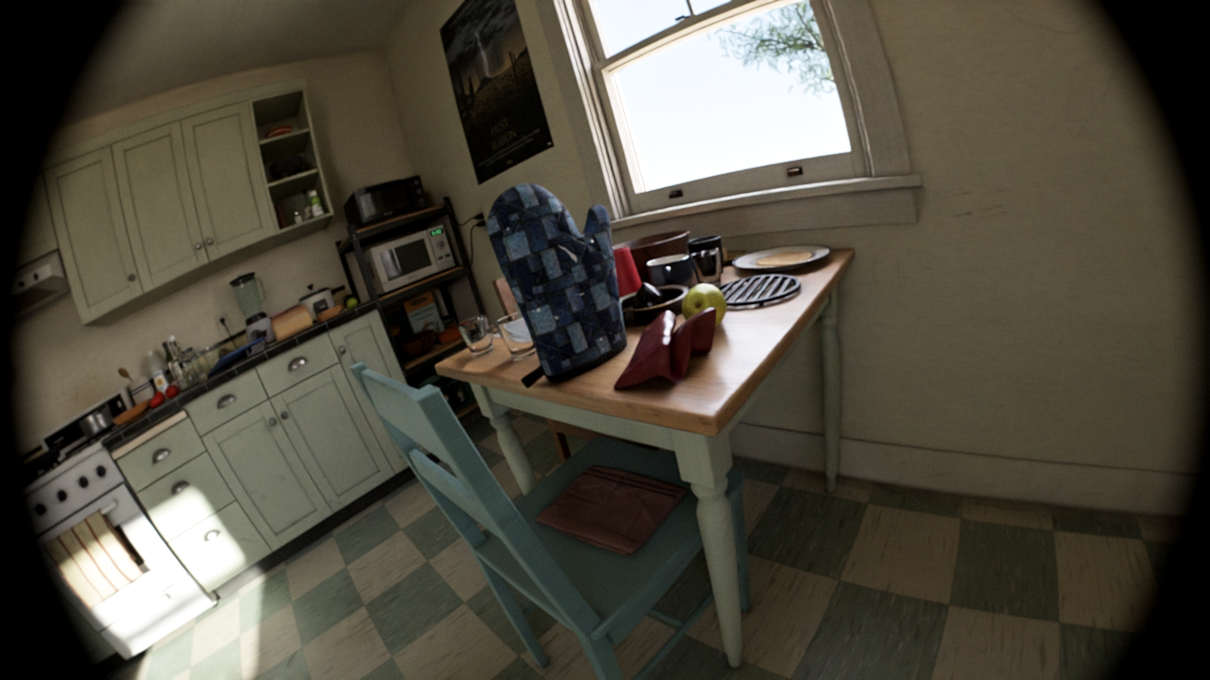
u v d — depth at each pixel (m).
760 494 1.247
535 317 0.542
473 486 0.363
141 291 1.008
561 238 0.540
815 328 1.087
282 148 1.543
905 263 0.839
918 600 0.689
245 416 1.248
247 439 1.256
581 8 1.163
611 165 1.335
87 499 0.667
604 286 0.592
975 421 0.831
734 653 0.687
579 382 0.561
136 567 0.755
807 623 0.769
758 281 0.770
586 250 0.566
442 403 0.339
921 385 0.920
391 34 1.815
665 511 0.689
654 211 1.316
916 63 0.603
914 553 0.814
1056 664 0.358
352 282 2.072
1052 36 0.355
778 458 1.342
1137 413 0.462
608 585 0.566
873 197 0.815
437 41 1.595
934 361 0.872
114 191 0.833
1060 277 0.559
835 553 0.929
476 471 0.366
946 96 0.595
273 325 1.354
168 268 1.102
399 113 2.108
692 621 0.694
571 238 0.550
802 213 0.958
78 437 0.844
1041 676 0.360
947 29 0.512
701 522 0.554
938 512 0.891
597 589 0.563
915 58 0.599
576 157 1.392
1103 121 0.355
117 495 0.769
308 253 1.875
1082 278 0.516
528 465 0.961
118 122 0.886
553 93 1.320
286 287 1.799
